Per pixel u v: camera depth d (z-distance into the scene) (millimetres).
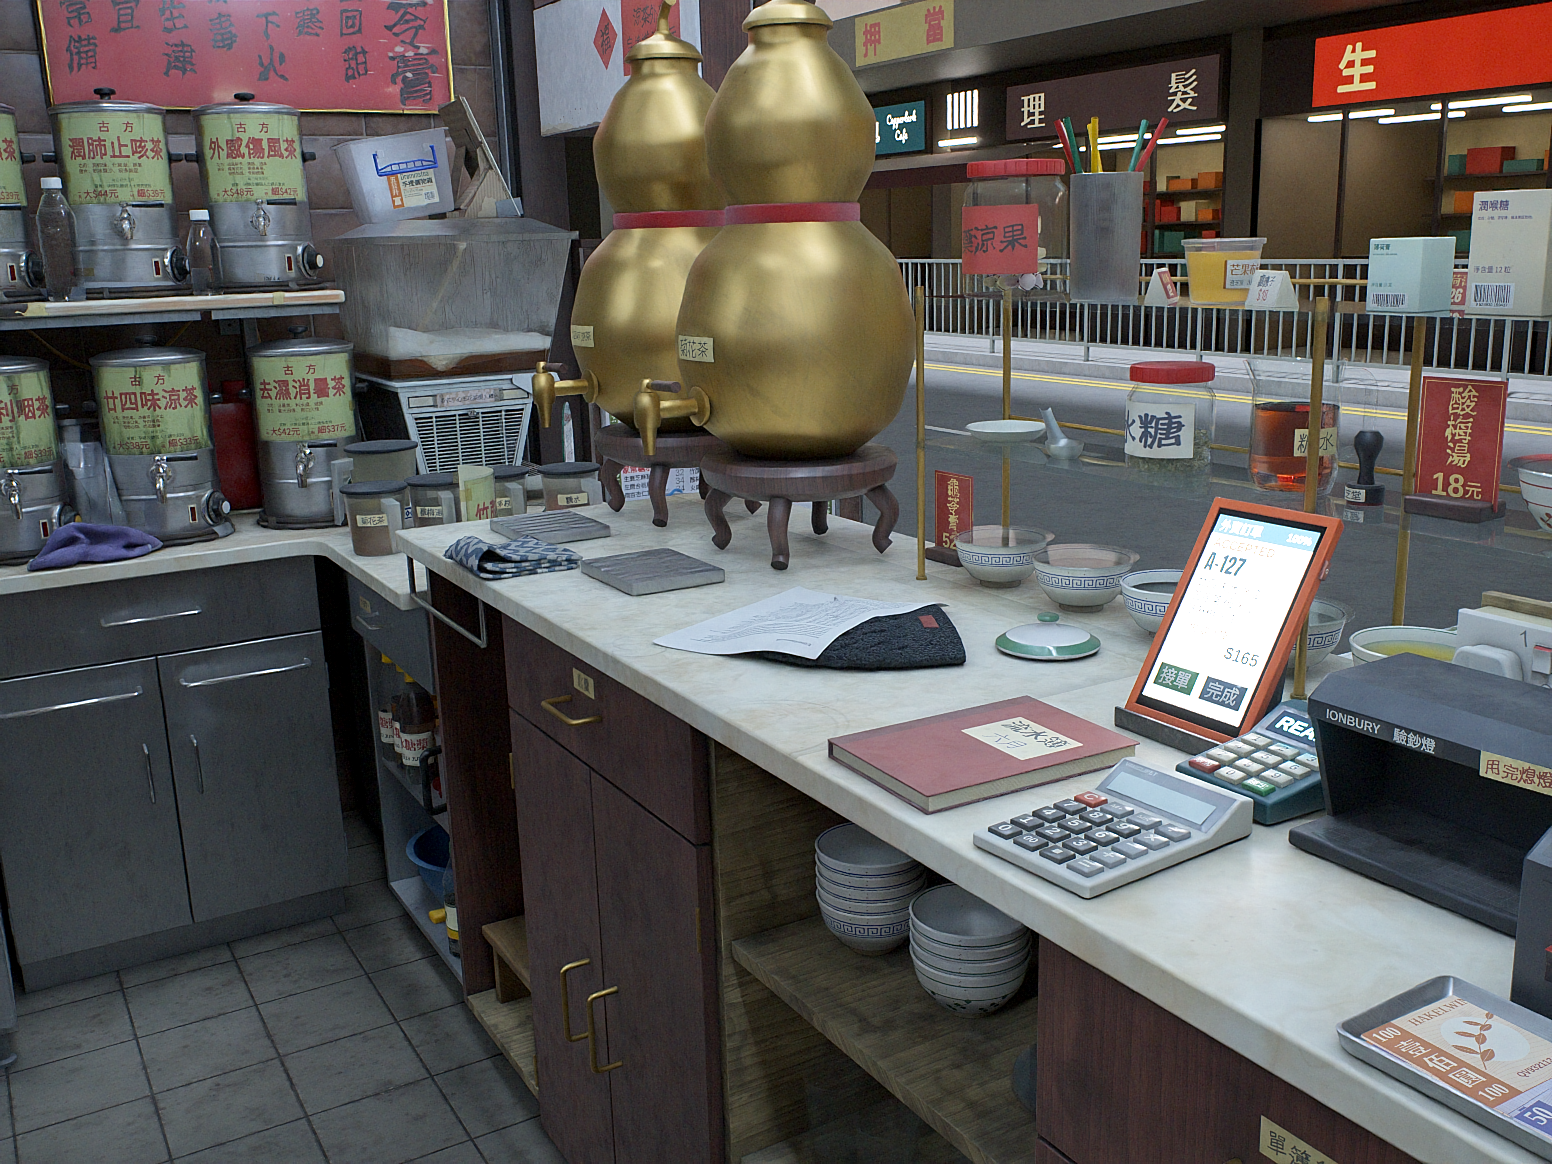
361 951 2764
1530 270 1094
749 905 1492
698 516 2244
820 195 1775
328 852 2828
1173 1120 893
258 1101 2286
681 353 1836
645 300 2039
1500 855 945
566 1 2963
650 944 1602
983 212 1603
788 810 1495
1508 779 861
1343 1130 775
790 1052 1558
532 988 2007
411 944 2787
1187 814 1013
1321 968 837
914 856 1063
